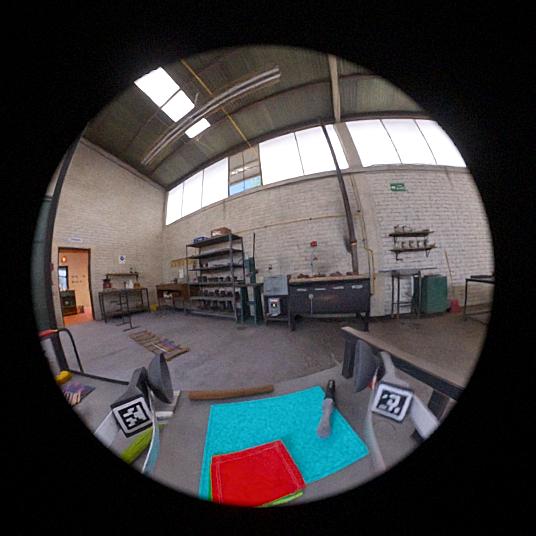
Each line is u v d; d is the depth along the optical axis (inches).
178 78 51.31
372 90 53.37
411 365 8.62
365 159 87.40
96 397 10.91
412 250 77.59
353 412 11.83
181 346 70.30
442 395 4.97
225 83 63.69
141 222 155.98
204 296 140.19
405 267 80.59
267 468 6.69
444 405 4.49
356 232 94.97
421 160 65.62
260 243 126.34
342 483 4.55
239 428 11.77
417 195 71.22
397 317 73.16
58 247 68.07
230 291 130.30
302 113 91.30
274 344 72.23
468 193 47.77
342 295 75.54
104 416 8.68
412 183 71.62
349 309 74.01
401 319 72.53
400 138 69.98
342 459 6.64
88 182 84.07
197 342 76.57
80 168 71.49
